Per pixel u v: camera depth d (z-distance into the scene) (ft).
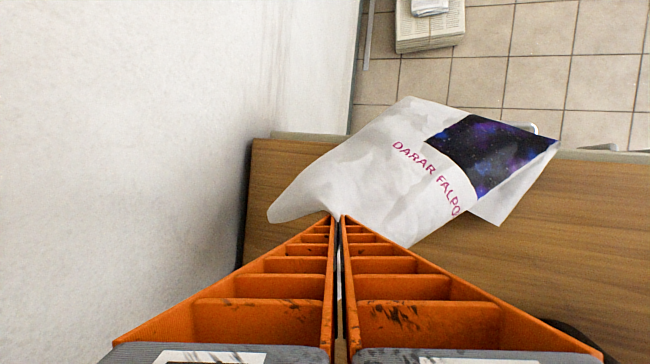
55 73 0.461
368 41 3.630
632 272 0.737
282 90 1.383
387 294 0.225
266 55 1.178
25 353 0.462
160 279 0.734
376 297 0.226
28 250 0.451
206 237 0.908
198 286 0.895
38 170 0.453
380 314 0.182
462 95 3.334
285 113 1.453
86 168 0.524
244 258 1.078
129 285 0.643
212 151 0.890
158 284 0.729
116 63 0.558
